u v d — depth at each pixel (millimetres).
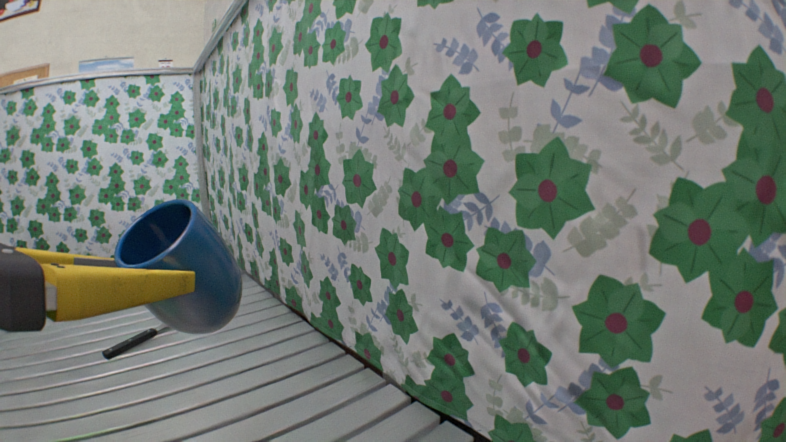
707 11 103
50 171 792
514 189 236
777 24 58
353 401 368
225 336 509
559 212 206
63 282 105
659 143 151
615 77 161
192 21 1523
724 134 117
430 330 325
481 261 269
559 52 184
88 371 375
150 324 540
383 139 346
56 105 768
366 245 399
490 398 280
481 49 232
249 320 567
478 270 273
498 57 224
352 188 402
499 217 250
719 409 121
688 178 141
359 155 381
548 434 228
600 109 172
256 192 677
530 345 238
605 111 170
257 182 664
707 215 134
